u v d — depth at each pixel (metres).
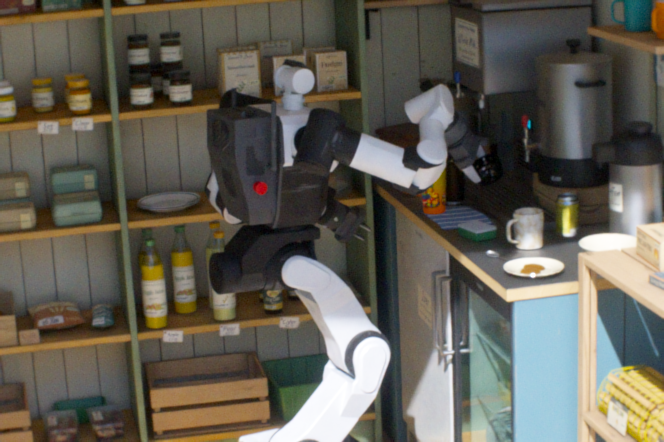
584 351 3.512
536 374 3.578
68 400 4.871
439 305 4.076
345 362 4.065
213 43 4.716
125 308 4.659
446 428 4.275
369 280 4.703
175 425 4.675
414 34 4.871
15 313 4.771
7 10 4.315
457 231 4.034
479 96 4.397
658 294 3.140
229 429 4.718
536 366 3.573
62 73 4.623
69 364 4.857
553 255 3.760
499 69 4.248
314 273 3.931
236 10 4.709
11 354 4.801
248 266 3.862
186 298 4.713
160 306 4.576
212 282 3.923
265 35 4.751
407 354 4.635
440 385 4.293
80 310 4.816
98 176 4.730
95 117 4.372
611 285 3.563
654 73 3.911
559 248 3.821
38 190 4.694
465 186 4.455
